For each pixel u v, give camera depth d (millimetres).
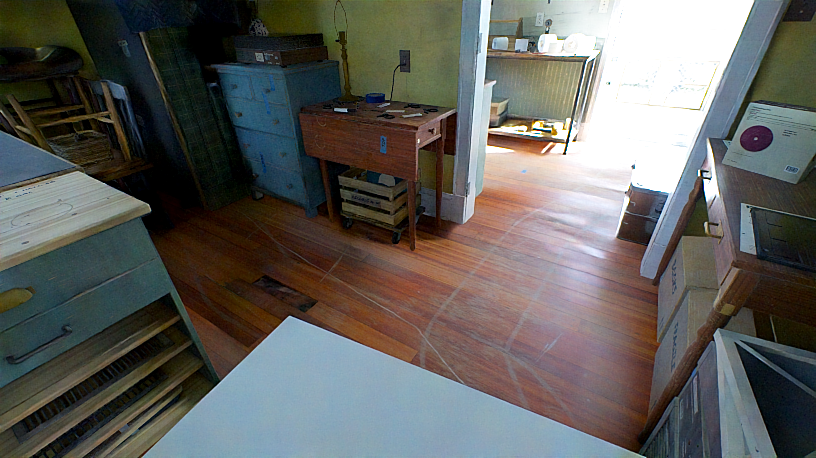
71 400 971
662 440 873
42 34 2210
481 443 397
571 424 1199
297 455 390
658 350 1402
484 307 1675
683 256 1477
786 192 1006
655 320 1586
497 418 421
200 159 2346
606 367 1385
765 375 611
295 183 2319
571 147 3551
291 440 404
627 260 1962
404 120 1723
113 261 872
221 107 2423
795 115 1013
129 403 1055
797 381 595
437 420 421
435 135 1910
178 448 399
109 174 1963
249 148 2419
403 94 2144
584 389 1307
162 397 1154
